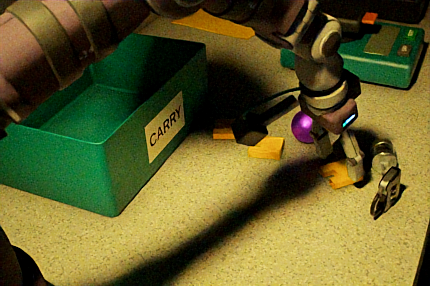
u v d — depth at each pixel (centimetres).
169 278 55.2
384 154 65.4
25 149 62.6
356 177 62.4
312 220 61.1
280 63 89.0
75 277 55.7
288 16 43.0
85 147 58.1
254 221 61.4
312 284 53.7
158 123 67.3
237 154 71.7
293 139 73.8
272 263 56.2
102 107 82.1
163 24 107.3
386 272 54.3
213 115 79.6
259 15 40.5
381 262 55.4
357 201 63.2
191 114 75.3
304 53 48.3
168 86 67.8
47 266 57.1
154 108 65.7
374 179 66.2
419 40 86.9
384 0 101.9
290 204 63.4
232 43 98.7
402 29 90.2
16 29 28.5
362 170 62.5
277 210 62.7
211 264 56.5
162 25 106.9
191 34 102.7
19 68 28.4
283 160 70.2
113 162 59.8
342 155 70.4
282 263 56.1
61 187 63.5
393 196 60.9
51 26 28.8
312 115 57.3
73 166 60.5
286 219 61.4
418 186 64.7
